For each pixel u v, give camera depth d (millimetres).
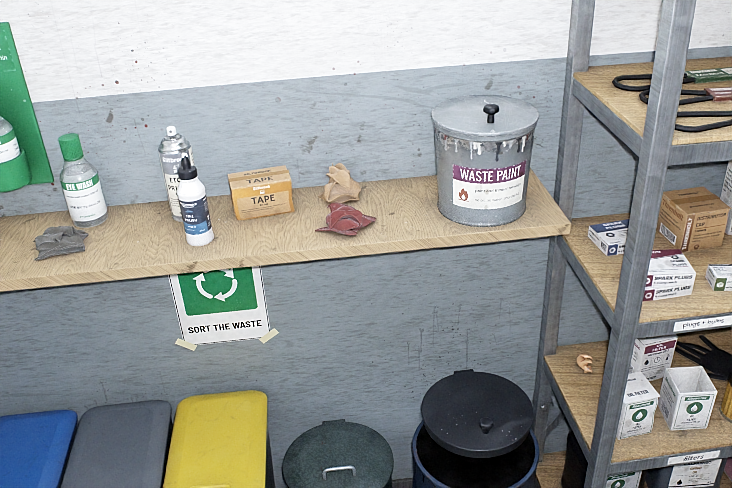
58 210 1511
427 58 1434
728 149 1160
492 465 1662
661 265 1378
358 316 1745
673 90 1092
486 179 1309
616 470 1544
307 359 1796
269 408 1866
